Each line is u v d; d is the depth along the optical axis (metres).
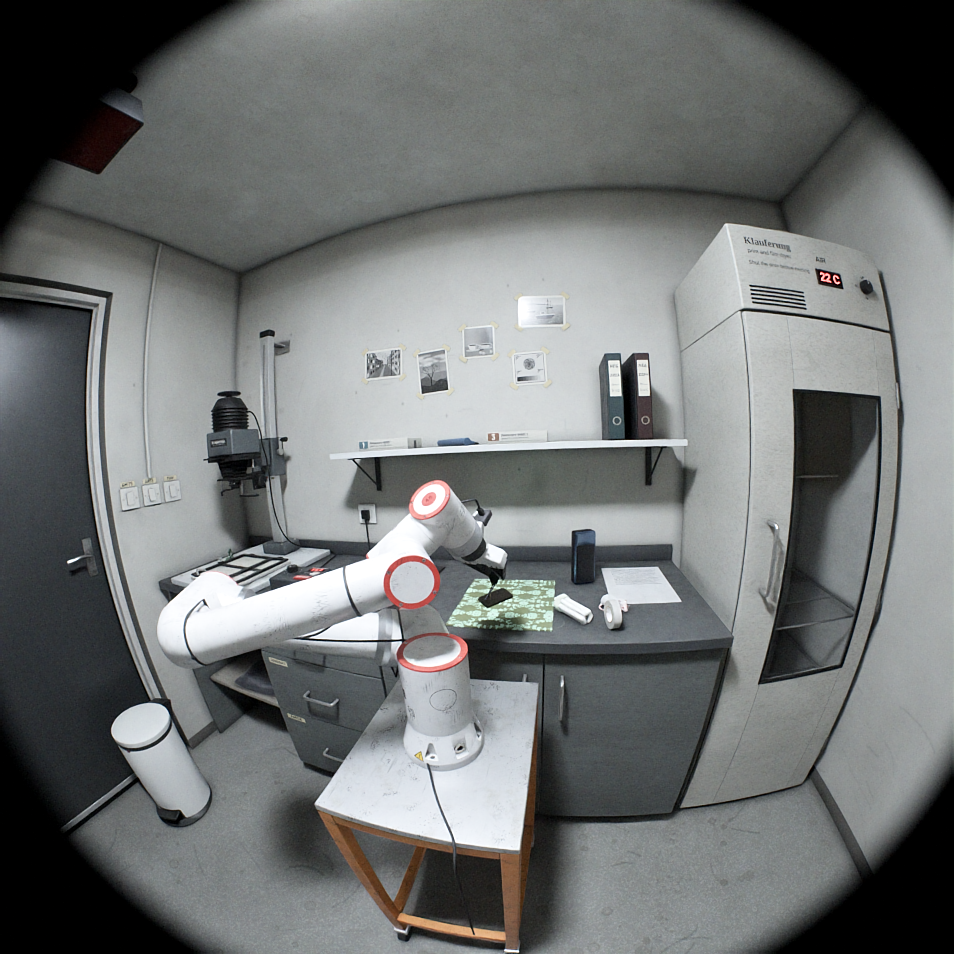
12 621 0.480
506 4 0.343
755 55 0.319
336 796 0.425
